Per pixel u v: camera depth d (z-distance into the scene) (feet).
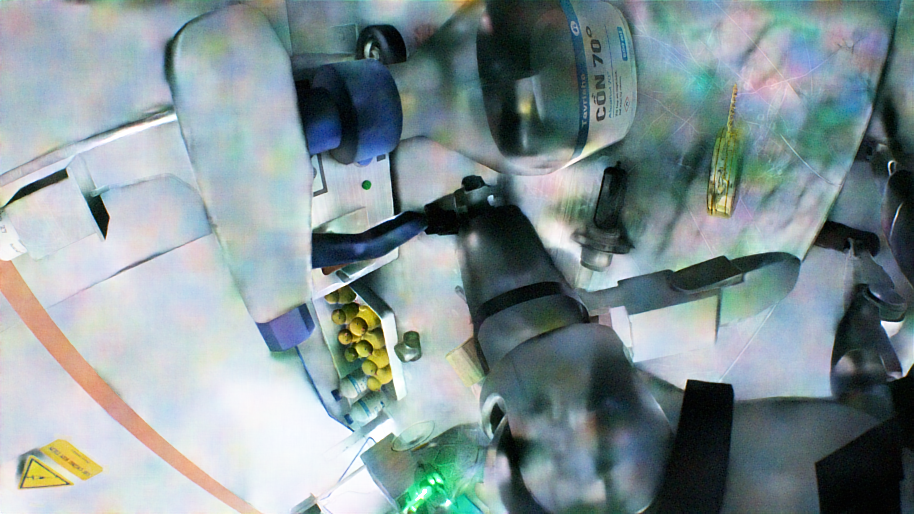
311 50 1.579
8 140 1.015
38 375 1.423
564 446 0.219
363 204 1.371
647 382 0.257
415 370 2.214
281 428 3.291
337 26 1.295
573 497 0.191
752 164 0.501
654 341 0.382
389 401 3.177
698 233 0.628
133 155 1.566
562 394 0.256
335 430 3.971
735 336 0.627
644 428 0.209
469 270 0.440
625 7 0.555
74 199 0.903
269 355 2.839
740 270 0.346
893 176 0.932
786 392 2.671
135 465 2.147
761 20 0.394
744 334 0.609
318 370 3.349
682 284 0.373
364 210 1.371
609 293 0.416
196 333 2.263
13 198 0.759
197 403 2.456
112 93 1.355
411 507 3.418
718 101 0.506
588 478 0.194
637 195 0.705
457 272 1.366
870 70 0.293
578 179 0.805
